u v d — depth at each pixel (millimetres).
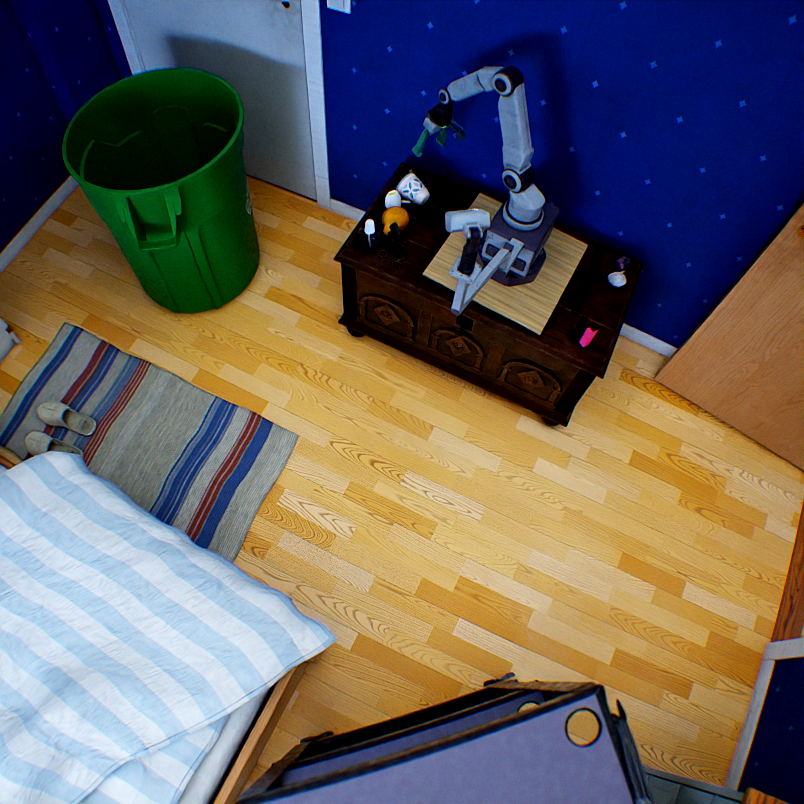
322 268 2635
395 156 2309
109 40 2370
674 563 2202
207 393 2374
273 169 2706
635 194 1946
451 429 2372
